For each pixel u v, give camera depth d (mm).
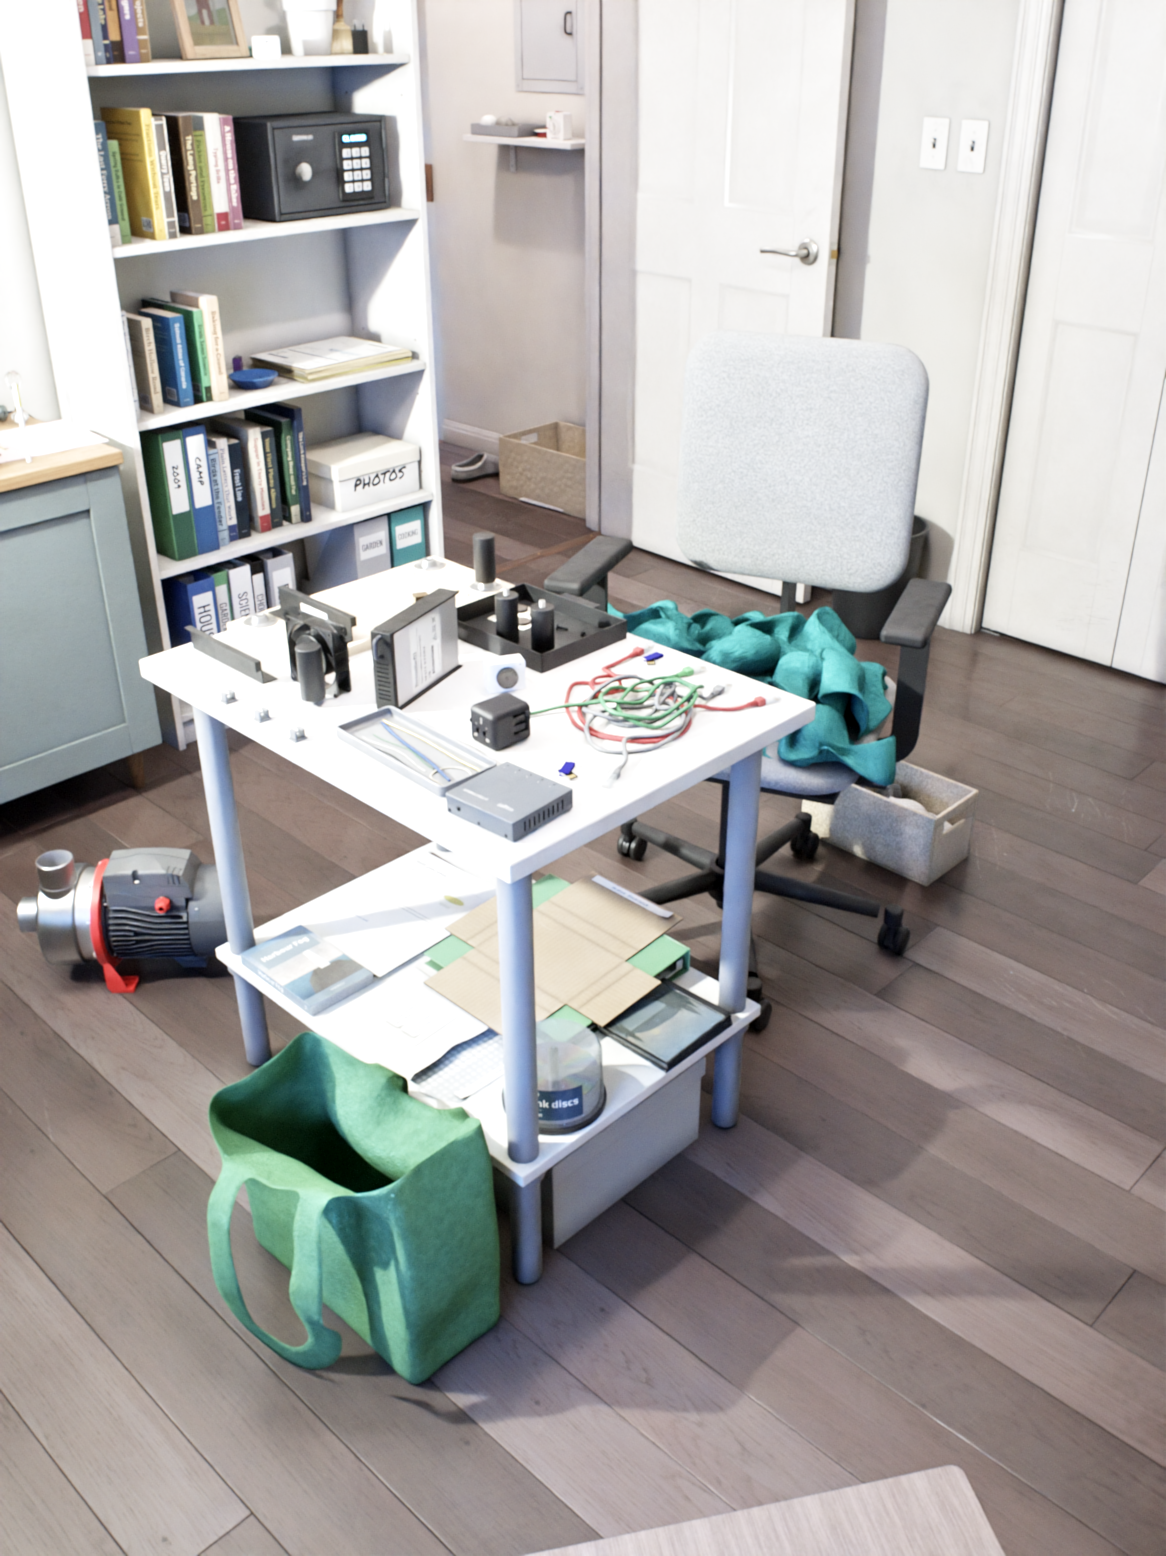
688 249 3771
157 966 2453
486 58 4574
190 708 3172
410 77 3012
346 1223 1725
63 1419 1657
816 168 3395
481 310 5011
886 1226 1927
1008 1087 2175
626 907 2148
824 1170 2022
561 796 1519
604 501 4350
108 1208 1956
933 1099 2153
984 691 3432
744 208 3594
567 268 4650
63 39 2491
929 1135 2084
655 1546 1518
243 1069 2216
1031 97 3126
